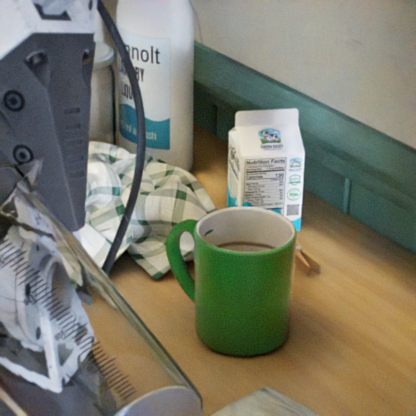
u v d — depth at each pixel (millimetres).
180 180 1071
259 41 1152
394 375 844
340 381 836
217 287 836
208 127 1282
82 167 406
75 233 674
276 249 823
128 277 972
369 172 1008
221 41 1214
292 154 1017
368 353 870
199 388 825
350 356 866
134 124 1143
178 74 1104
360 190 1070
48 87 385
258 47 1157
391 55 984
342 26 1032
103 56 1113
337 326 905
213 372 844
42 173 399
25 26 374
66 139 396
